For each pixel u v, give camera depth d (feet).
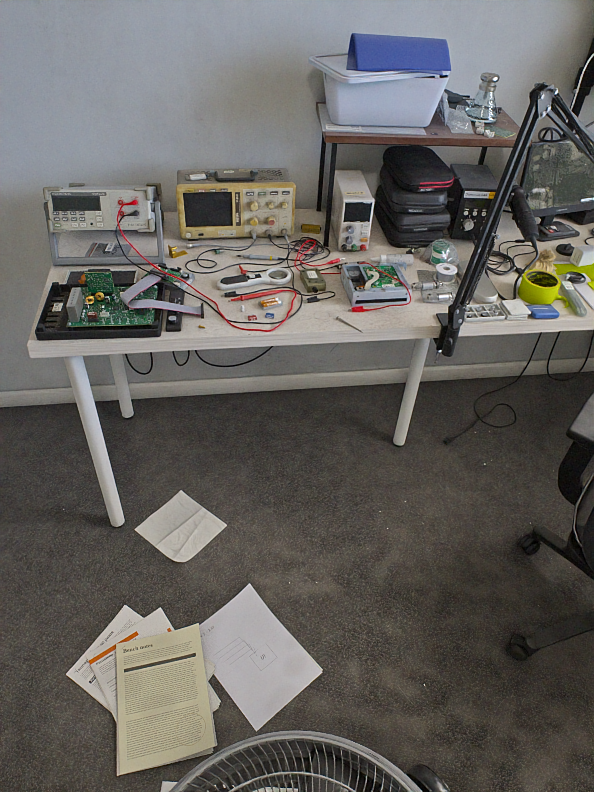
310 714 4.637
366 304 4.536
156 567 5.513
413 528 5.958
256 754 3.523
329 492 6.244
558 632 4.874
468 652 5.054
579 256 5.055
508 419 7.178
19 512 5.891
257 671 4.856
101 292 4.358
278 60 4.908
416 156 5.191
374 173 5.684
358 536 5.860
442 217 5.102
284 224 5.164
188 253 5.009
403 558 5.699
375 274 4.619
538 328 4.553
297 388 7.405
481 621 5.264
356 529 5.919
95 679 4.746
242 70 4.922
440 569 5.629
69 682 4.733
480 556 5.753
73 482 6.193
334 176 4.778
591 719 4.701
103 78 4.821
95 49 4.676
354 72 4.316
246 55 4.850
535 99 3.331
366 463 6.563
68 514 5.899
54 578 5.387
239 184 4.906
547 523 6.075
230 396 7.260
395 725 4.606
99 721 4.534
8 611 5.140
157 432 6.767
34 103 4.875
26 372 6.711
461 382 7.645
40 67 4.707
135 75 4.838
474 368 7.595
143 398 7.166
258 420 6.979
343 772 3.308
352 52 4.617
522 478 6.503
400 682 4.846
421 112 4.612
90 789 4.209
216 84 4.966
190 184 4.864
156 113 5.055
